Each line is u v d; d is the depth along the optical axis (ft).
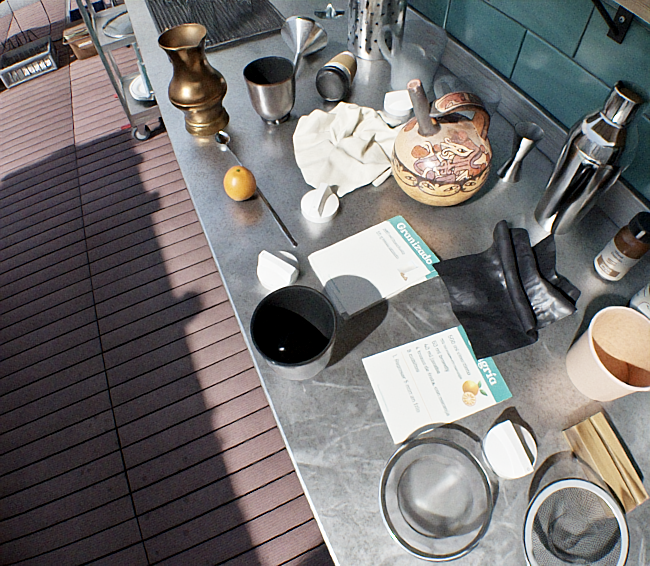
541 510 1.232
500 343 1.536
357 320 1.624
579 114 1.855
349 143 2.097
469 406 1.426
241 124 2.316
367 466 1.332
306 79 2.550
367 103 2.396
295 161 2.135
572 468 1.296
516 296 1.485
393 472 1.319
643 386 1.289
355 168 2.022
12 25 10.215
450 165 1.645
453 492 1.278
